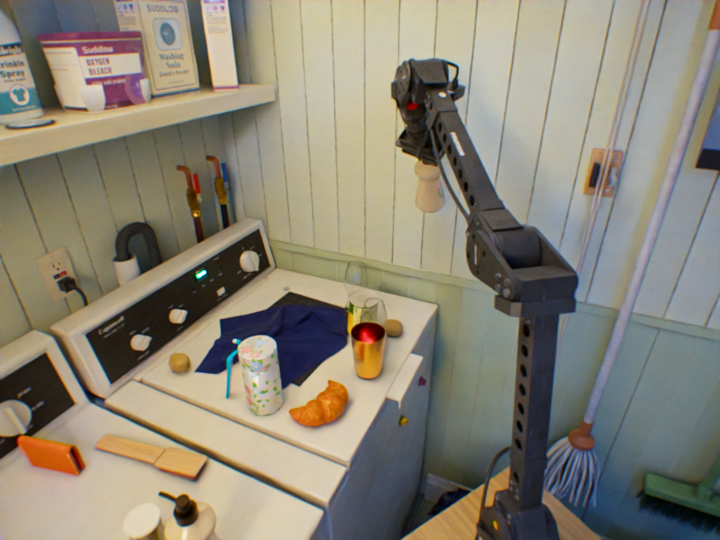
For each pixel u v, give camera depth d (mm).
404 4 994
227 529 710
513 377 1317
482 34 955
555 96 948
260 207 1444
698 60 818
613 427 1248
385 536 1274
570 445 1238
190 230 1339
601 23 857
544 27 901
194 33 1201
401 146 950
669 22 811
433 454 1617
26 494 762
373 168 1210
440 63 770
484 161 1075
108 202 1072
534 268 528
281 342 1114
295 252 1464
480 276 570
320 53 1128
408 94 788
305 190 1338
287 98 1226
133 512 648
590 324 1142
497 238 551
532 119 988
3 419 789
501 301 517
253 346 867
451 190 672
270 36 1165
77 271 1030
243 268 1350
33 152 673
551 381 531
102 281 1096
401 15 1007
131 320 1024
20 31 821
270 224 1458
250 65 1228
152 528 628
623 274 1053
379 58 1071
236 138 1361
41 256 942
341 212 1318
